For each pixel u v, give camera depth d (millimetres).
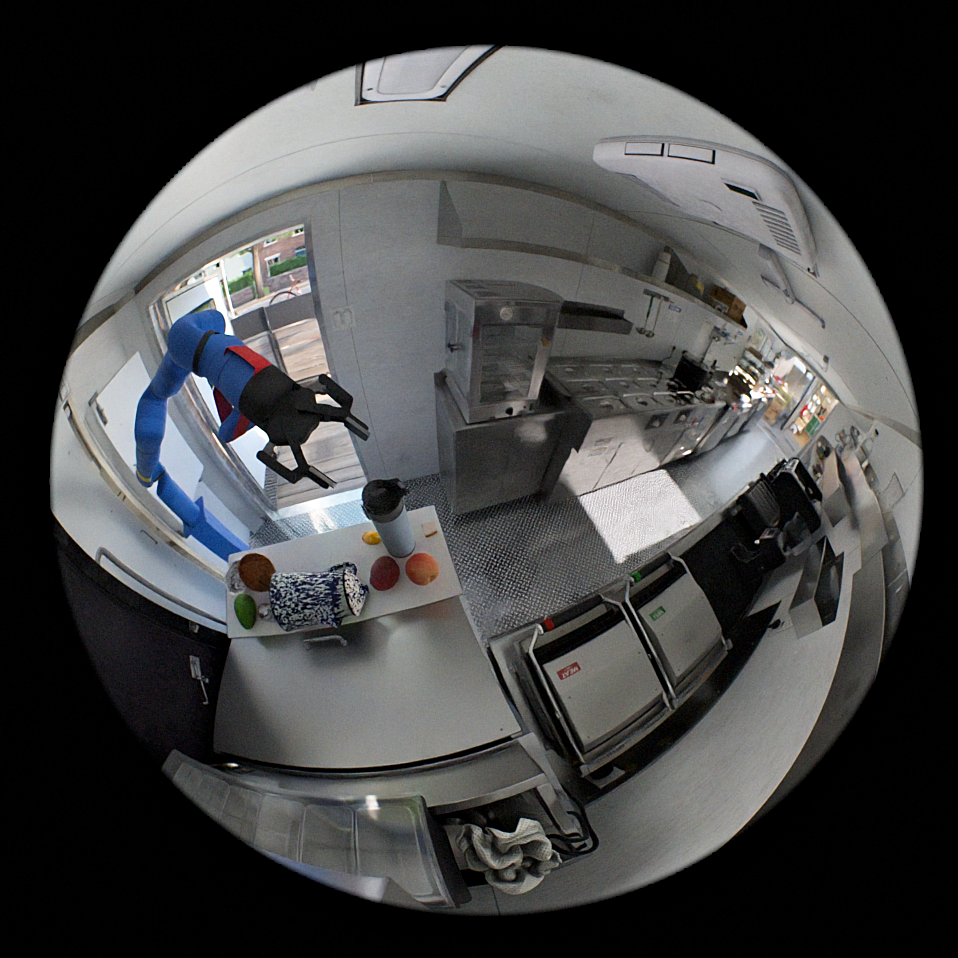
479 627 1441
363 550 668
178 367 186
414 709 358
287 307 1840
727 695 332
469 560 1707
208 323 179
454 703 372
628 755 358
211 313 181
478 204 730
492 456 1459
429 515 758
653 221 773
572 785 327
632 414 1317
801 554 601
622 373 1643
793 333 1269
